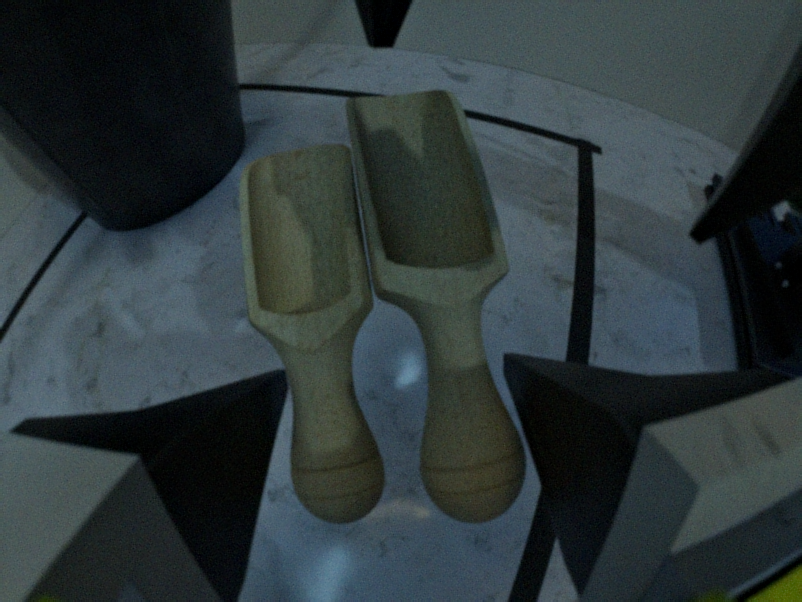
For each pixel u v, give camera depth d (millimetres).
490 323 260
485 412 80
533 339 252
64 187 250
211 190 343
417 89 433
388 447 217
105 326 263
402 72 461
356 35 509
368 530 191
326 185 112
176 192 307
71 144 206
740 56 295
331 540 188
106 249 309
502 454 76
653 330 251
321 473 77
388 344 253
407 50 506
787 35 232
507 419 83
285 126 396
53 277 294
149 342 256
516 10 398
